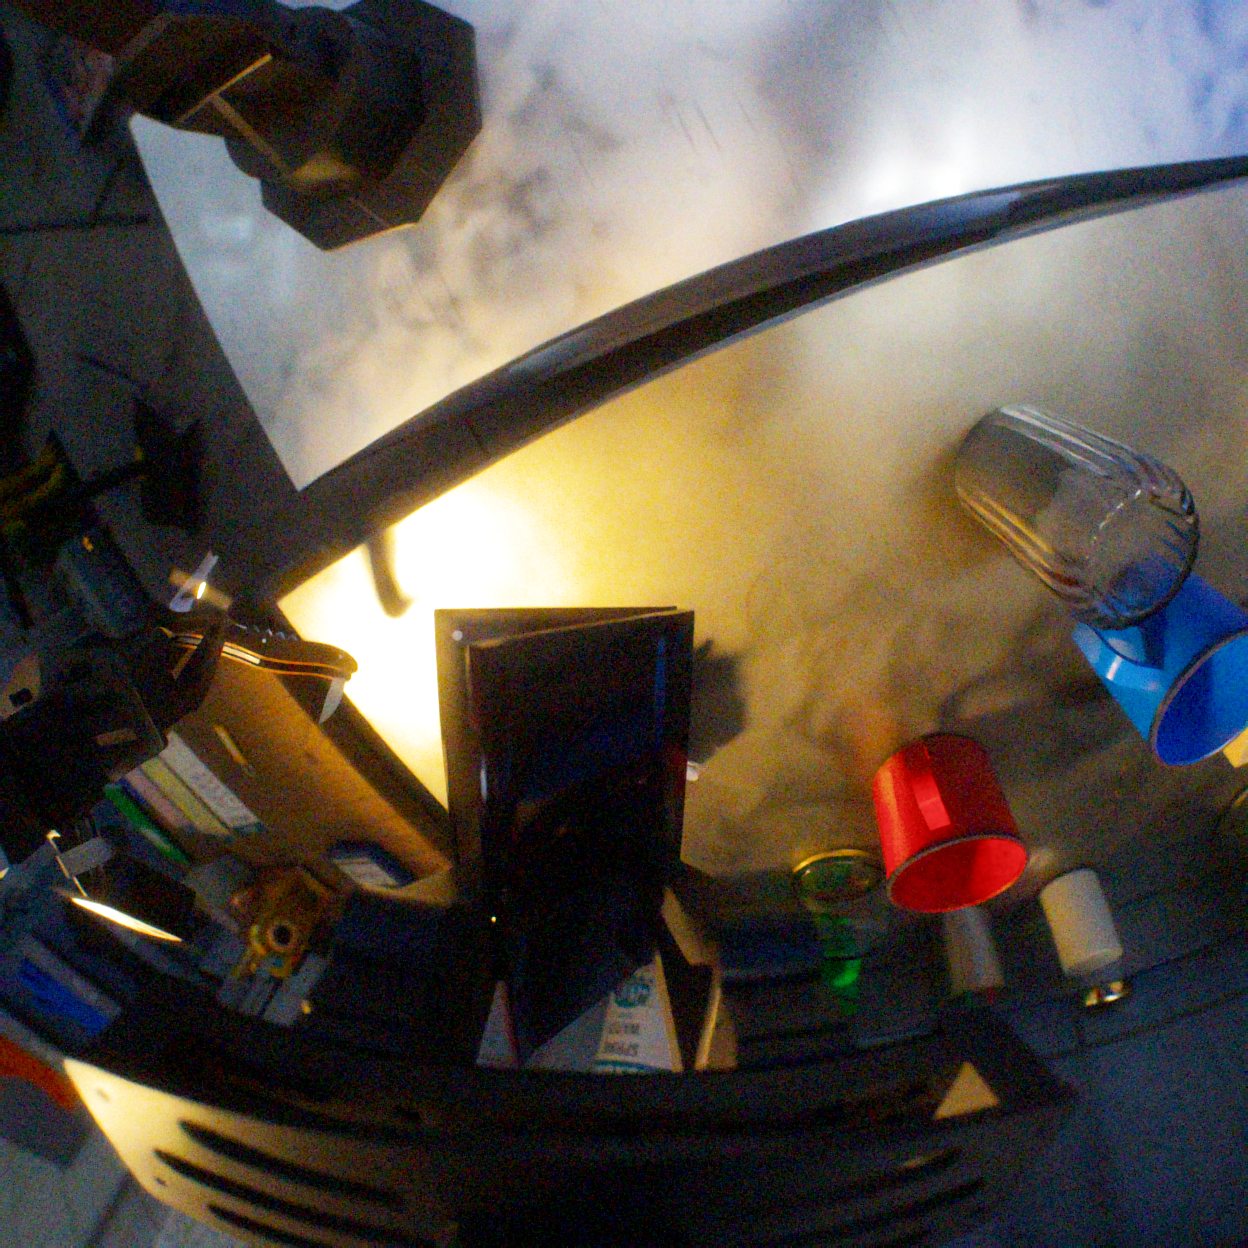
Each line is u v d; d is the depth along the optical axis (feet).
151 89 0.412
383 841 1.709
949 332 0.567
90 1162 1.535
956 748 0.869
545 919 0.392
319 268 1.067
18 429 5.108
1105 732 0.816
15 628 4.907
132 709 0.470
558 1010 0.419
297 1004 2.638
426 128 0.819
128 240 3.252
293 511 4.621
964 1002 1.113
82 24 0.239
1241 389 0.416
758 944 0.250
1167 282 0.399
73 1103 1.746
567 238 0.947
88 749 0.502
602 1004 1.976
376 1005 0.207
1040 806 0.962
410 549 0.975
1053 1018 1.021
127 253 3.336
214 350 3.818
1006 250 0.479
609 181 0.862
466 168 0.887
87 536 5.293
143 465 4.309
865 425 0.672
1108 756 0.843
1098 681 0.765
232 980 2.839
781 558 0.816
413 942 0.244
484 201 0.927
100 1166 1.509
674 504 0.811
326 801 1.662
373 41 0.583
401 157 0.864
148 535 5.424
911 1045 0.181
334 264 1.056
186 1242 1.075
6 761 0.374
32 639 4.679
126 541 5.634
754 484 0.763
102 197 2.395
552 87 0.757
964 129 0.615
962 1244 0.607
